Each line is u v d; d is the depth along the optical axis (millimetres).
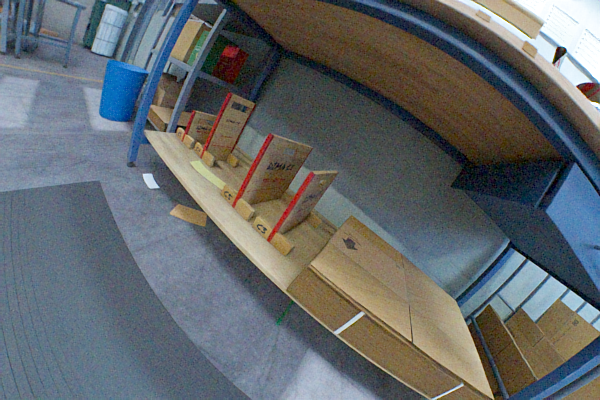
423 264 932
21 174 289
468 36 200
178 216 704
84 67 1218
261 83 1069
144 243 520
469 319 792
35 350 130
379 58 511
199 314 465
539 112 173
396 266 728
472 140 541
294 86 1061
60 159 452
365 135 958
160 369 288
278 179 802
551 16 335
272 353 487
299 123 1090
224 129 808
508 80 189
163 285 463
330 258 518
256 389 373
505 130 337
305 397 407
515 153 368
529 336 481
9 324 116
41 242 260
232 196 661
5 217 199
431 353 368
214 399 300
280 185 858
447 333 490
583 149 139
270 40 865
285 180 865
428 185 870
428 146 839
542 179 229
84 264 329
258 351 471
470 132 508
